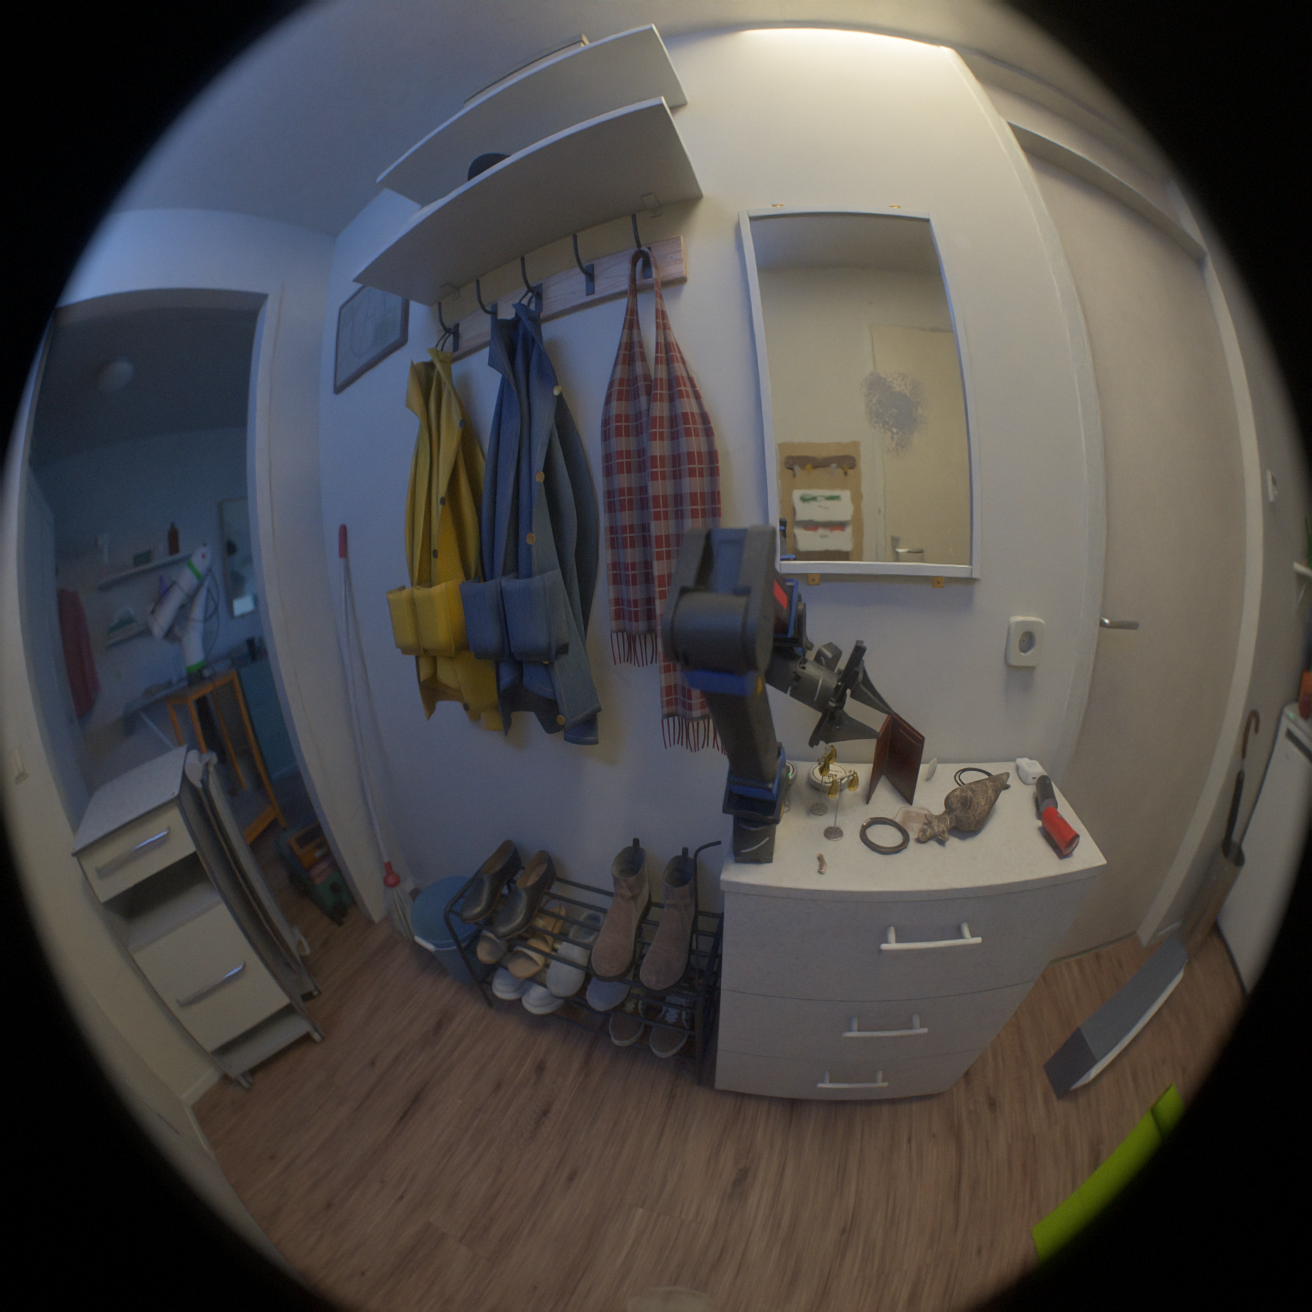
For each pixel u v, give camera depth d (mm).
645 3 251
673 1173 522
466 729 1042
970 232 390
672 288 613
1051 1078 363
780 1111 647
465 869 1245
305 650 1053
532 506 650
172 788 463
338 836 1120
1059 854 368
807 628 699
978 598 580
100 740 778
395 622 754
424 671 795
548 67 317
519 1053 838
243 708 1449
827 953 493
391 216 728
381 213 734
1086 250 297
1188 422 279
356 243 790
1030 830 434
